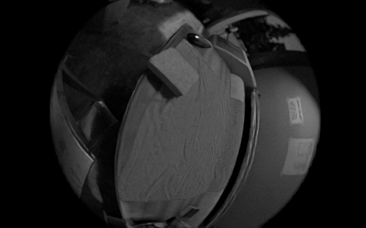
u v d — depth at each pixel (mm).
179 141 159
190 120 177
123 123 102
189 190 174
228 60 301
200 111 196
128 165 97
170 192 138
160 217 106
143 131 118
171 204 136
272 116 380
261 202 150
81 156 56
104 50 520
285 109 294
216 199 221
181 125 163
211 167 231
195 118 186
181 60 132
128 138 104
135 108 112
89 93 290
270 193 147
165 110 142
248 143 325
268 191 172
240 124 293
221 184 234
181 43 163
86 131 359
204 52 219
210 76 227
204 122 204
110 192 475
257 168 343
